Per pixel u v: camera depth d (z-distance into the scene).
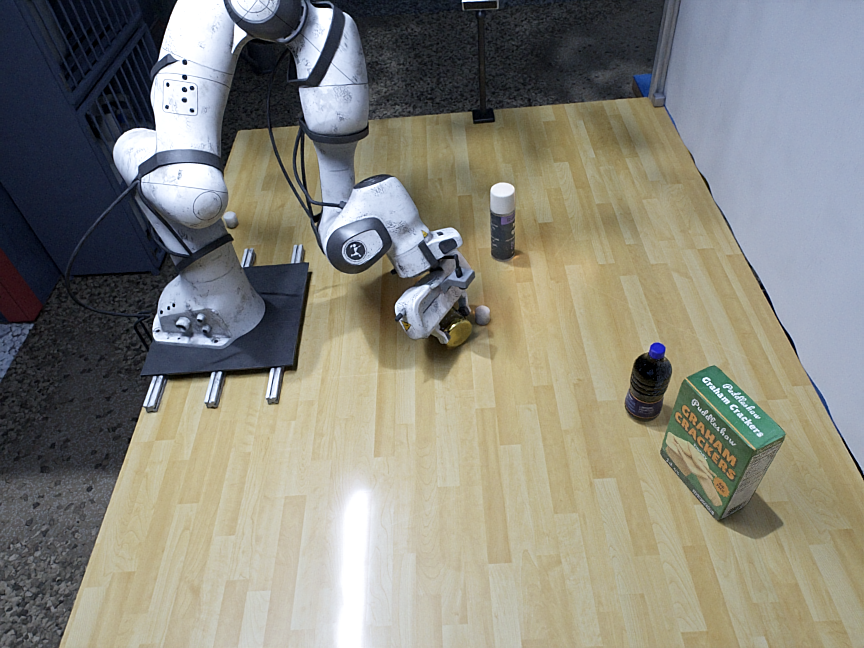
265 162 1.772
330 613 0.939
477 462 1.090
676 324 1.267
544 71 3.861
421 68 4.007
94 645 0.934
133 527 1.055
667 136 1.715
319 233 1.178
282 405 1.202
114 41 2.553
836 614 0.890
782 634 0.878
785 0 1.159
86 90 2.369
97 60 2.426
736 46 1.362
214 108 1.032
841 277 1.041
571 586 0.941
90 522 2.050
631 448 1.087
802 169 1.145
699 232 1.446
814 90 1.087
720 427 0.891
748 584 0.925
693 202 1.519
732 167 1.418
